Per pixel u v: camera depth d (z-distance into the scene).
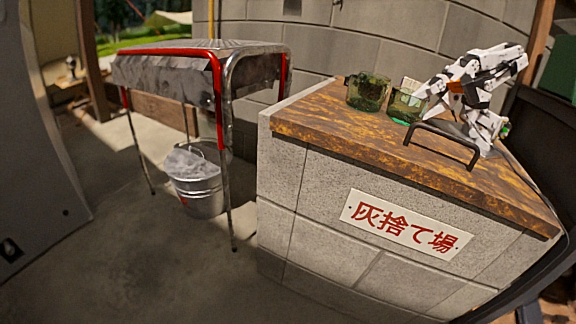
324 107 0.395
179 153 0.791
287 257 0.543
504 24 0.378
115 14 22.991
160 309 0.523
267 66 0.551
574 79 0.181
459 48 0.505
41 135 0.434
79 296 0.451
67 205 0.590
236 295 0.619
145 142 1.319
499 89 0.486
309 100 0.421
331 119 0.347
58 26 1.403
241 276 0.680
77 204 0.634
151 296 0.550
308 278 0.552
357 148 0.291
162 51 0.424
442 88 0.332
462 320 0.361
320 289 0.557
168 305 0.541
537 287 0.195
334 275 0.487
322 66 0.779
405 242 0.334
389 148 0.286
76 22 1.536
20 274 0.379
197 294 0.597
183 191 0.734
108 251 0.636
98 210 0.782
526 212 0.190
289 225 0.465
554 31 0.265
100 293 0.494
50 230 0.526
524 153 0.391
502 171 0.282
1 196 0.316
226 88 0.393
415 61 0.606
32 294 0.355
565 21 0.170
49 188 0.504
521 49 0.231
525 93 0.374
